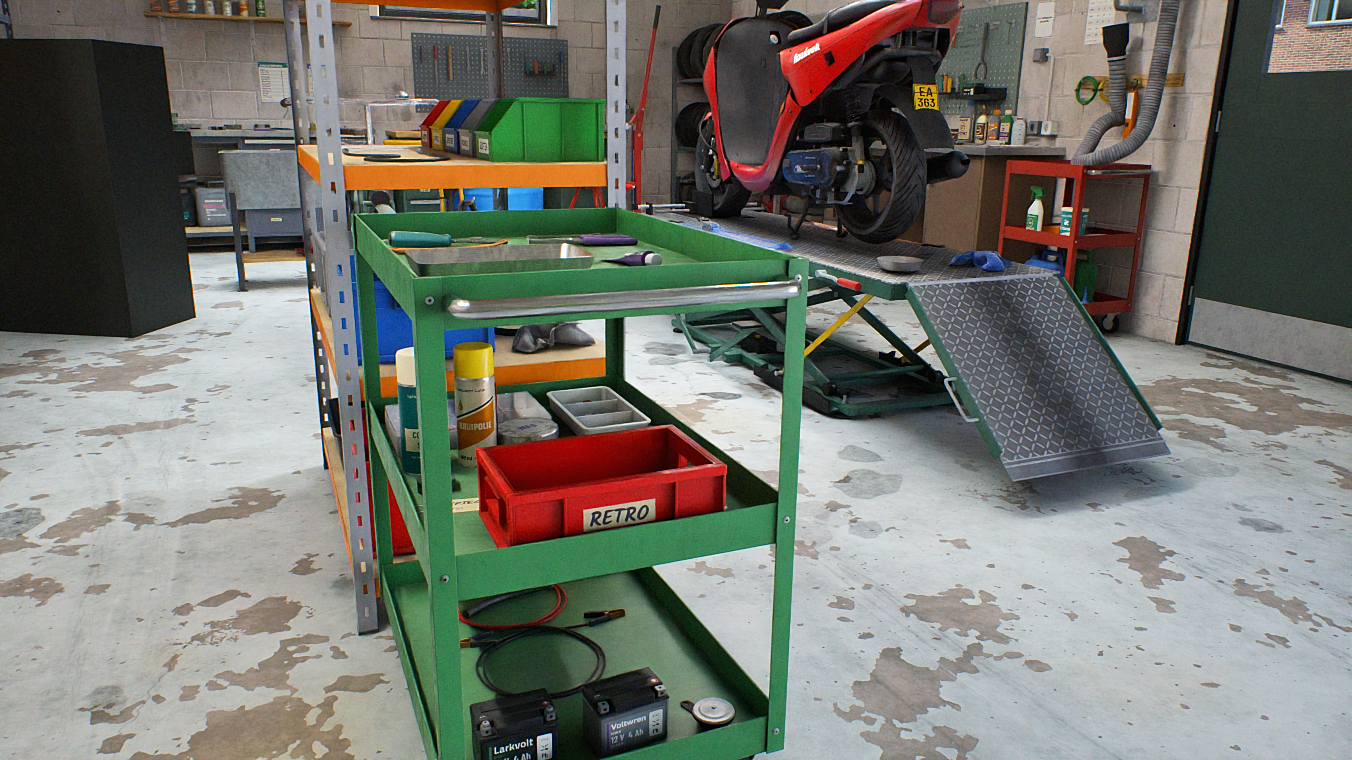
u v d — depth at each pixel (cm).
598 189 652.5
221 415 332.2
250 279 596.5
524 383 195.8
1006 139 536.1
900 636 197.4
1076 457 268.5
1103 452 272.6
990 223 506.4
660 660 163.3
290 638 193.0
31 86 415.7
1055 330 298.4
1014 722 169.8
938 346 279.2
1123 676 184.4
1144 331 475.7
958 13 313.2
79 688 175.4
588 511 122.8
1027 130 535.0
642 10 834.4
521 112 189.4
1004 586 219.3
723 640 194.9
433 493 110.7
